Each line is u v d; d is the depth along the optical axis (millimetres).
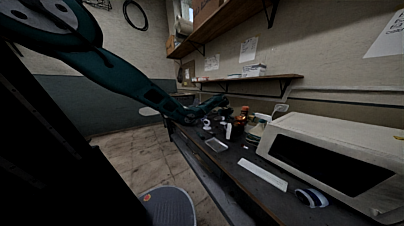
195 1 801
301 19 527
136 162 1287
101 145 1651
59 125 251
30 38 110
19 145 186
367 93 434
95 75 157
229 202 648
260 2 585
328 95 524
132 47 1695
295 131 323
